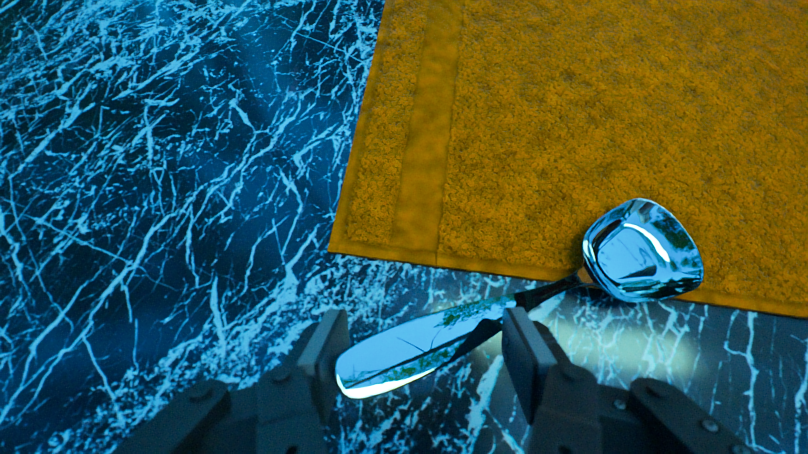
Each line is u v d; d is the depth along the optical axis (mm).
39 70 240
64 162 215
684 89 245
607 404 87
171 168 215
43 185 208
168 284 189
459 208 206
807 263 200
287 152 222
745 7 279
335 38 259
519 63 250
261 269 194
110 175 212
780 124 237
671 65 254
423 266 197
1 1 263
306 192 212
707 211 210
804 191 218
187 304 185
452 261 194
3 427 163
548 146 224
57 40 251
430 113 231
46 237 197
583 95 241
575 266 195
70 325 180
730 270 197
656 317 190
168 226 201
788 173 222
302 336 121
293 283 191
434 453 164
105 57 246
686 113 238
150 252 195
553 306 191
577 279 169
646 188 215
